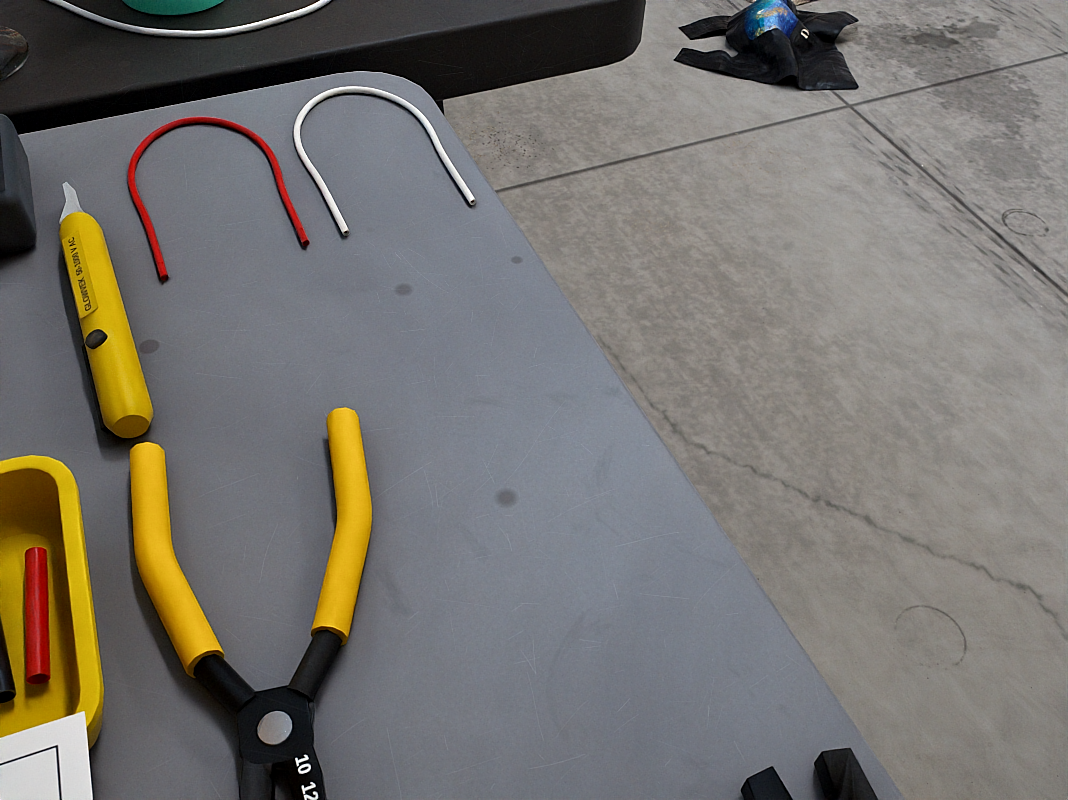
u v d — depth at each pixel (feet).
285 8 1.824
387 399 1.199
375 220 1.426
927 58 6.593
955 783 3.355
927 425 4.425
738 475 4.194
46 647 0.939
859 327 4.831
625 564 1.058
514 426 1.179
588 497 1.114
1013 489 4.204
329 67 1.750
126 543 1.050
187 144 1.530
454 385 1.219
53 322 1.263
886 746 3.431
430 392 1.210
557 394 1.216
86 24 1.757
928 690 3.576
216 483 1.106
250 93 1.632
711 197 5.479
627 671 0.976
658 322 4.797
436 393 1.209
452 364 1.243
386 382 1.218
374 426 1.170
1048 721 3.516
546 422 1.185
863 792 0.871
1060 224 5.446
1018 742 3.460
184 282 1.322
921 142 5.926
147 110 1.588
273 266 1.351
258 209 1.431
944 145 5.915
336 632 0.958
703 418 4.399
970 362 4.702
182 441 1.144
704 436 4.329
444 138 1.569
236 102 1.612
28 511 1.049
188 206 1.429
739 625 1.015
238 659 0.968
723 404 4.459
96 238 1.306
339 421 1.120
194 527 1.067
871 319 4.873
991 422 4.453
